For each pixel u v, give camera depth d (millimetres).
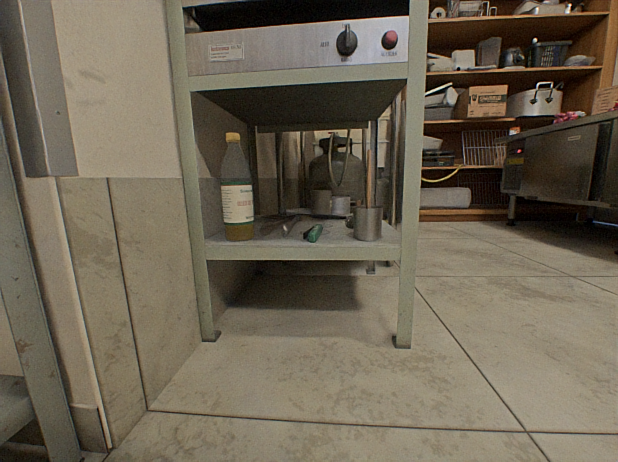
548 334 628
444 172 2571
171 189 526
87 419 362
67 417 342
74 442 350
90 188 345
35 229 316
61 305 334
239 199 595
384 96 691
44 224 314
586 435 378
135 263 425
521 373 507
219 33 503
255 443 387
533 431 391
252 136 1034
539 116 1968
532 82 2199
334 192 1571
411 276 561
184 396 476
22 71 278
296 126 1012
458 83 2212
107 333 369
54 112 303
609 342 587
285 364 556
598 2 1898
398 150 1028
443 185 2595
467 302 805
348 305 810
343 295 880
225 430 408
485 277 998
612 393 449
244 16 553
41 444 381
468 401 449
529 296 830
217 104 725
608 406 423
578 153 1249
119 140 403
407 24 472
